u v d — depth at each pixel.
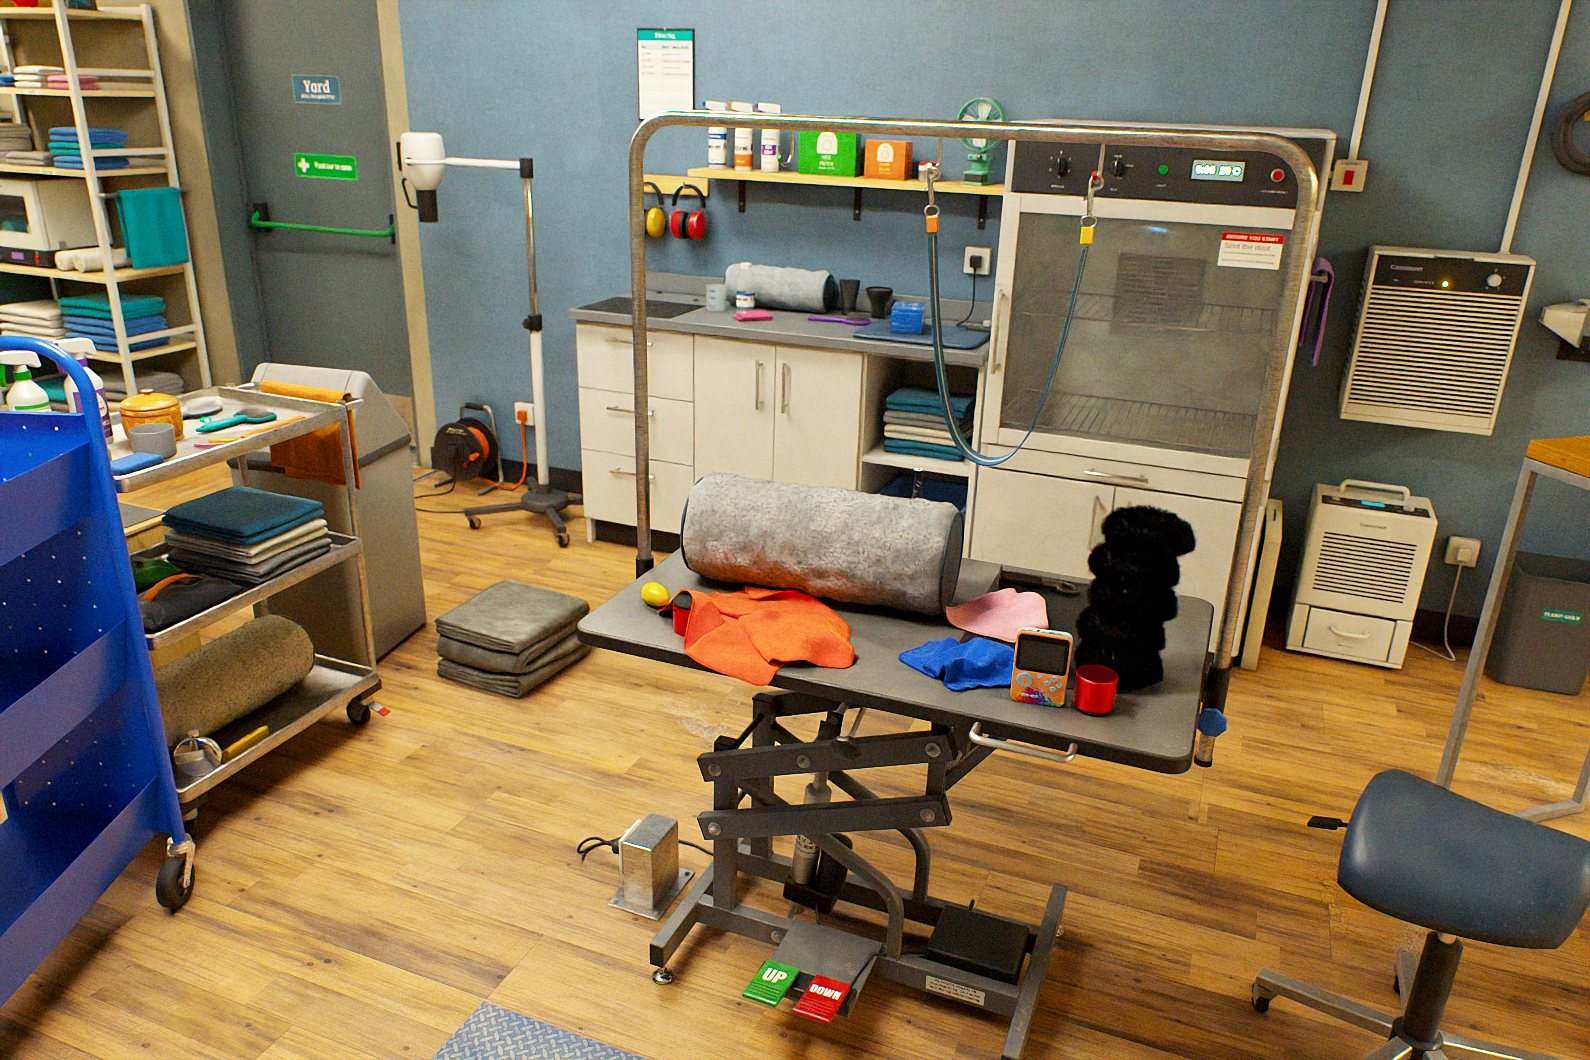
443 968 2.220
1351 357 3.373
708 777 2.116
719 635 1.861
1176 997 2.205
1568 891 1.670
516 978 2.201
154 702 2.238
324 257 5.102
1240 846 2.659
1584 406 3.349
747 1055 2.042
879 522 1.926
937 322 1.789
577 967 2.233
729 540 1.996
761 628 1.868
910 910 2.311
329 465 2.915
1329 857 2.629
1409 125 3.280
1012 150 3.142
